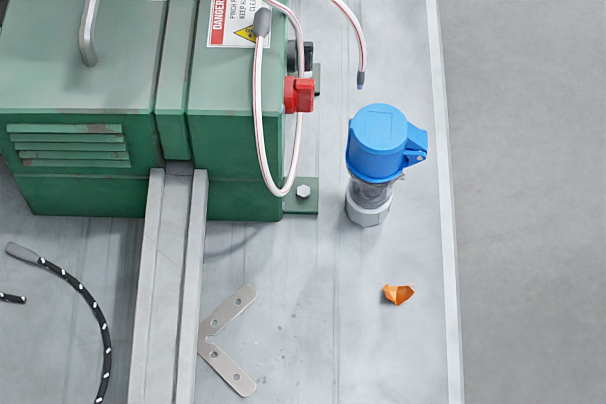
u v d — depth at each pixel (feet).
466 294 5.937
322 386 2.608
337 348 2.663
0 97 2.306
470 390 5.632
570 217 6.221
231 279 2.757
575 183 6.350
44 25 2.420
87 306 2.703
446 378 2.626
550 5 7.125
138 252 2.791
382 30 3.216
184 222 2.514
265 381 2.611
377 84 3.104
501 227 6.172
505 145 6.481
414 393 2.603
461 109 6.615
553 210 6.243
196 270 2.405
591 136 6.541
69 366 2.613
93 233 2.817
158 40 2.401
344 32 3.207
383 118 2.467
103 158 2.470
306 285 2.754
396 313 2.718
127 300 2.716
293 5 3.260
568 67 6.833
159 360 2.327
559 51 6.903
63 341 2.649
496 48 6.892
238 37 2.405
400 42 3.192
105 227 2.828
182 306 2.358
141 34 2.407
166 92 2.320
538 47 6.913
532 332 5.820
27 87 2.322
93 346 2.645
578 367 5.710
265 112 2.300
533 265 6.044
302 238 2.827
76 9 2.448
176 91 2.322
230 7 2.454
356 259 2.798
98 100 2.305
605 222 6.209
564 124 6.582
